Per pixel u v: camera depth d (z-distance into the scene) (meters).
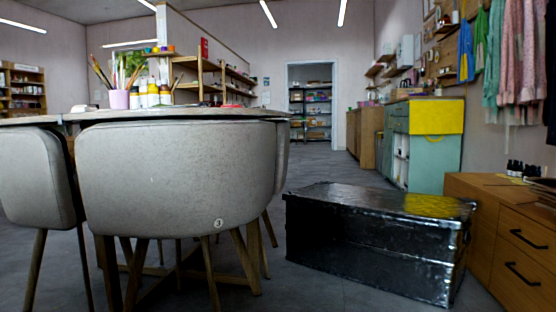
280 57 7.308
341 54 7.033
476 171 2.220
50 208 0.890
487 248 1.230
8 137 0.869
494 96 1.764
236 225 0.917
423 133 2.451
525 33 1.303
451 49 2.545
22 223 0.945
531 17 1.263
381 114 4.373
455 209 1.210
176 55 3.761
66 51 7.544
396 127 2.953
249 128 0.883
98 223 0.864
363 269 1.332
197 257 1.659
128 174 0.795
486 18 1.886
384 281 1.275
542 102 1.315
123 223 0.842
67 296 1.260
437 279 1.131
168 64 3.586
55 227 0.910
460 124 2.384
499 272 1.122
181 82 3.929
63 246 1.814
